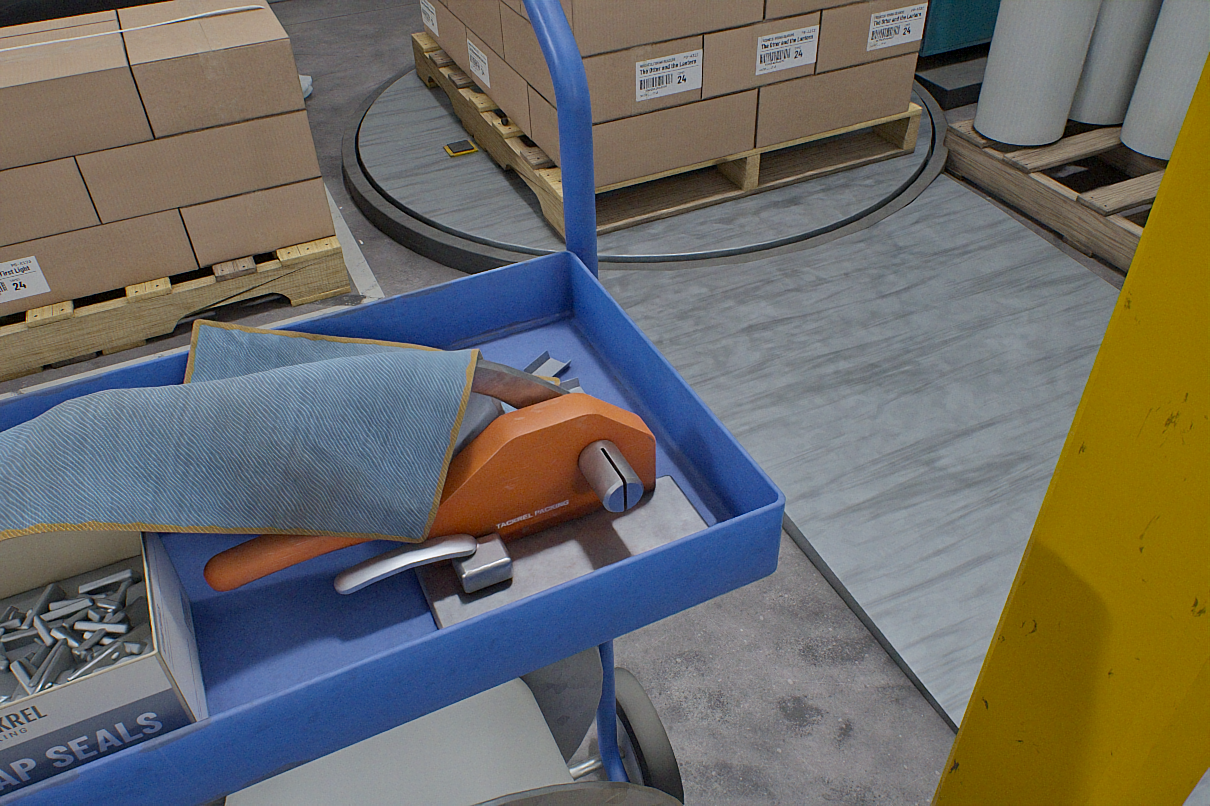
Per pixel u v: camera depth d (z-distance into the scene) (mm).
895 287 2109
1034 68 2334
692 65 2128
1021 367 1907
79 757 433
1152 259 579
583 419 540
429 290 697
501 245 2289
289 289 2209
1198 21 2175
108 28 2020
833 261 2185
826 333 1993
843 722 1373
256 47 1927
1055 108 2395
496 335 744
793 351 1951
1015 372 1896
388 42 3581
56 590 490
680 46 2089
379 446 499
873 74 2359
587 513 588
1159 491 625
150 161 1965
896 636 1452
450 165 2603
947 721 1363
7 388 2035
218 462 463
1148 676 681
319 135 2966
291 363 662
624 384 693
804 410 1822
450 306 713
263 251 2180
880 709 1387
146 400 449
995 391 1856
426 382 500
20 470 426
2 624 476
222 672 515
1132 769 740
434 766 787
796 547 1627
